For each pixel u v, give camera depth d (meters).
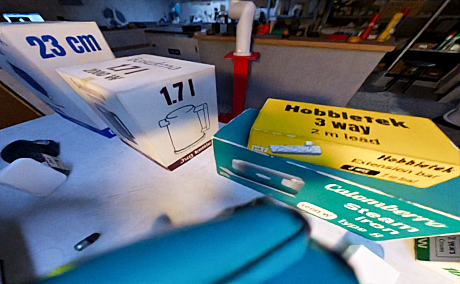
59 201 0.301
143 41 1.978
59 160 0.379
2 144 0.438
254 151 0.211
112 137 0.455
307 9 2.671
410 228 0.178
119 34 1.756
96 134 0.468
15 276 0.215
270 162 0.213
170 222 0.268
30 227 0.265
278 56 1.334
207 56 1.688
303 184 0.214
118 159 0.386
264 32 1.604
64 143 0.438
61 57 0.297
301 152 0.180
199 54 1.720
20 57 0.277
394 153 0.143
